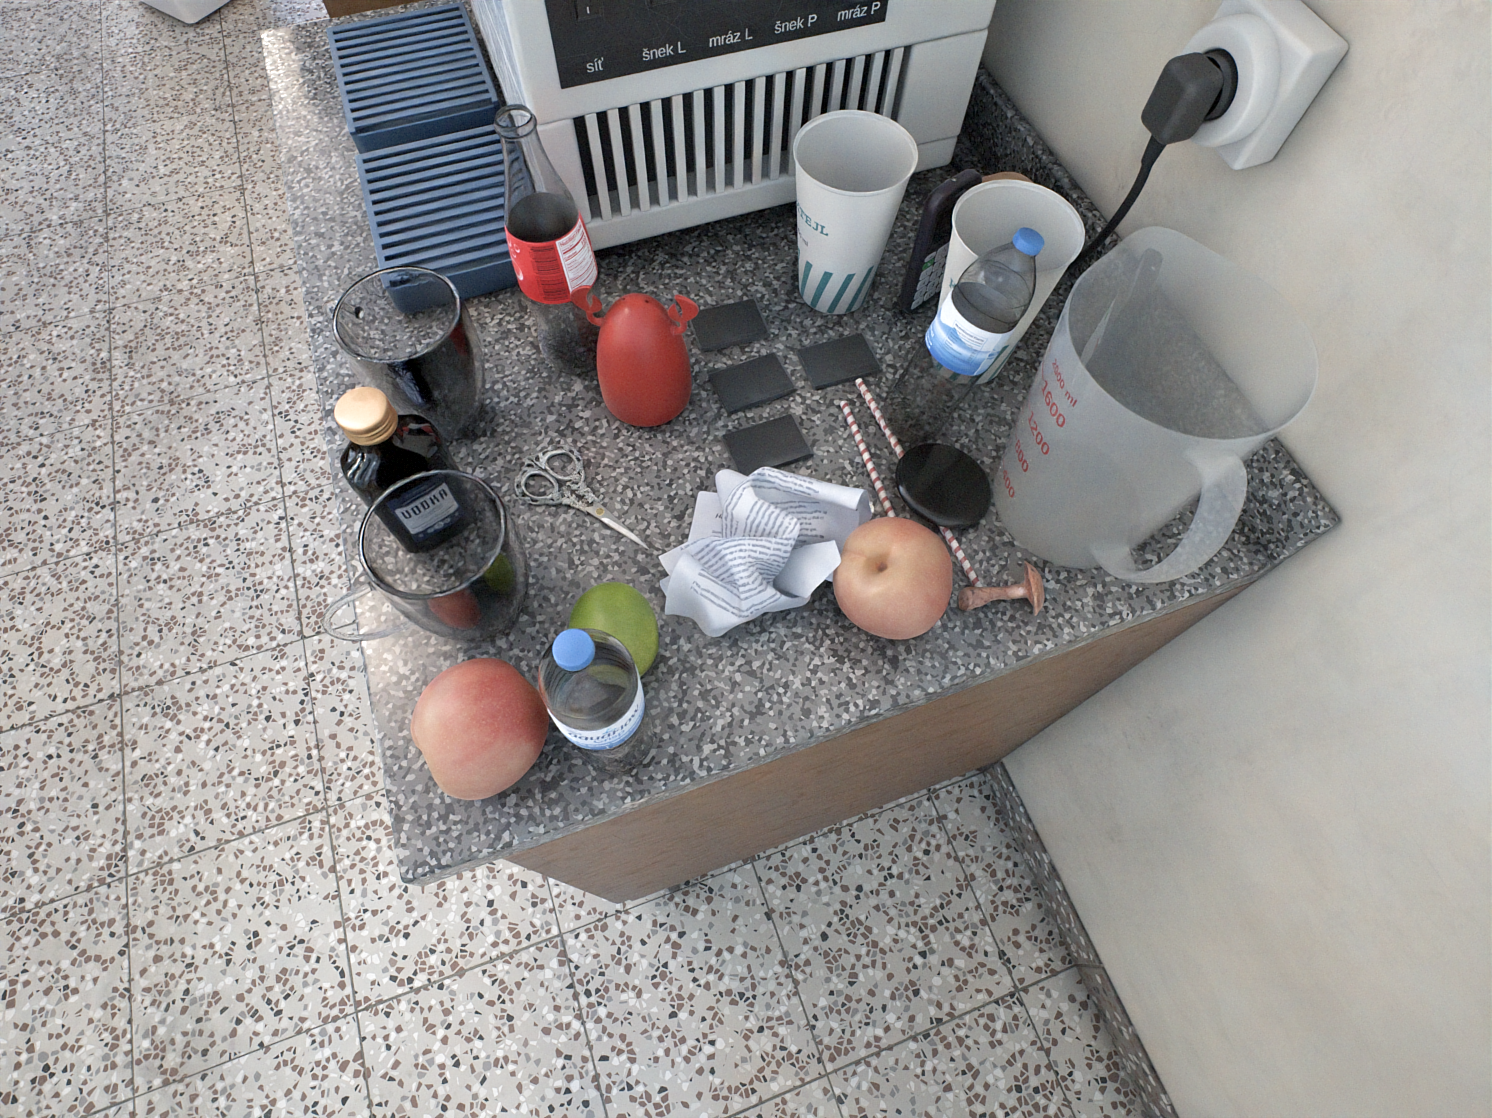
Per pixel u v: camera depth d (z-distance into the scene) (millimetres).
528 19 491
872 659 547
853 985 1151
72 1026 1115
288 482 1504
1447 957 558
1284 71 446
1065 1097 1095
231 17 2132
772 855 1228
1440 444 457
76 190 1838
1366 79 435
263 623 1380
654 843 695
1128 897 964
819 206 577
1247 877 739
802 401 640
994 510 599
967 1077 1103
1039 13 653
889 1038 1123
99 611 1386
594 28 508
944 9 582
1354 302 479
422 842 491
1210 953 834
